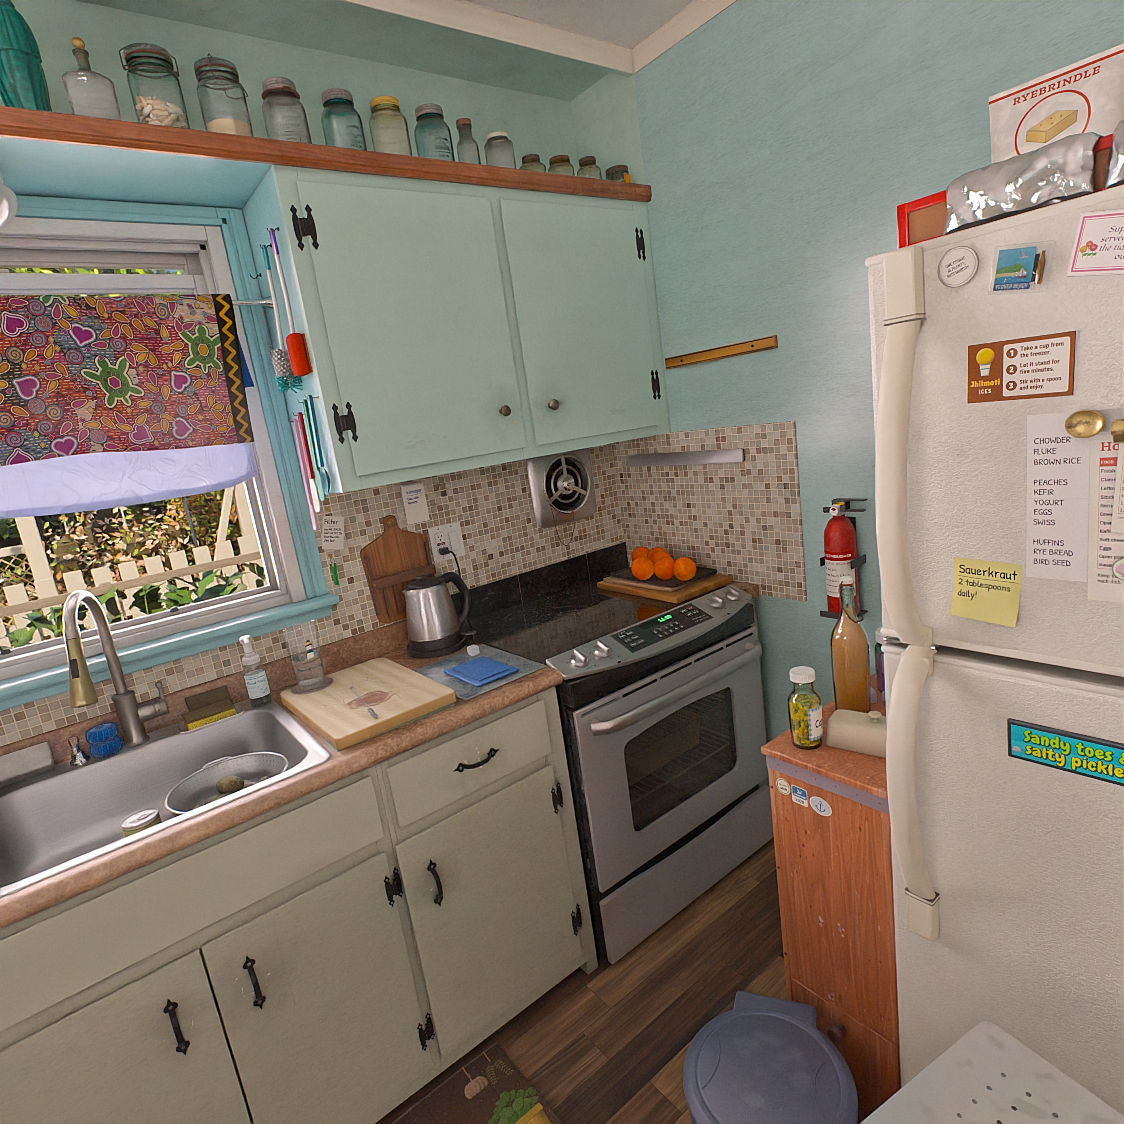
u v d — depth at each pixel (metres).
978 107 1.419
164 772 1.615
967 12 1.395
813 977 1.305
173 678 1.724
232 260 1.713
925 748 0.950
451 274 1.760
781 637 2.161
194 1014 1.246
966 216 0.798
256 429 1.784
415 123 1.993
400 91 1.958
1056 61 1.304
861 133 1.611
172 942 1.215
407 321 1.698
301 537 1.883
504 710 1.630
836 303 1.759
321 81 1.824
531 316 1.922
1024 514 0.783
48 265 1.567
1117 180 0.689
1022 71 1.348
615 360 2.127
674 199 2.080
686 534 2.374
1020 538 0.792
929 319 0.812
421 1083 1.576
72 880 1.104
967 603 0.854
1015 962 0.922
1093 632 0.757
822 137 1.685
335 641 1.970
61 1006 1.129
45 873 1.121
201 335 1.595
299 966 1.360
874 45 1.544
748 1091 1.121
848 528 1.816
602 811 1.791
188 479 1.616
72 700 1.374
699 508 2.296
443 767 1.525
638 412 2.206
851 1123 1.070
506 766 1.632
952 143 1.471
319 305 1.574
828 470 1.891
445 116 2.049
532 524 2.368
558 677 1.688
